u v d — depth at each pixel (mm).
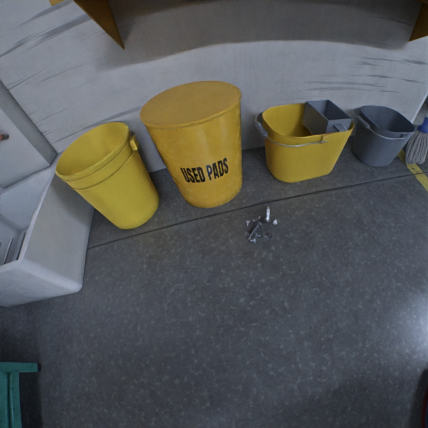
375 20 549
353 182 932
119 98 631
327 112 839
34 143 553
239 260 746
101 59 486
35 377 490
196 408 500
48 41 357
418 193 902
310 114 789
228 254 759
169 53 557
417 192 905
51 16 304
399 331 591
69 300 660
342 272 711
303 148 735
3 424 287
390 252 743
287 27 564
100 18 317
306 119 834
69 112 586
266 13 509
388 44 644
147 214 822
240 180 869
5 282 455
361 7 504
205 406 504
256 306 662
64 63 438
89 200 621
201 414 491
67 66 451
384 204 864
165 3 410
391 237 777
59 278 575
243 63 663
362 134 901
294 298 672
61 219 638
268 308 658
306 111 808
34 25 298
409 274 692
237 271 725
